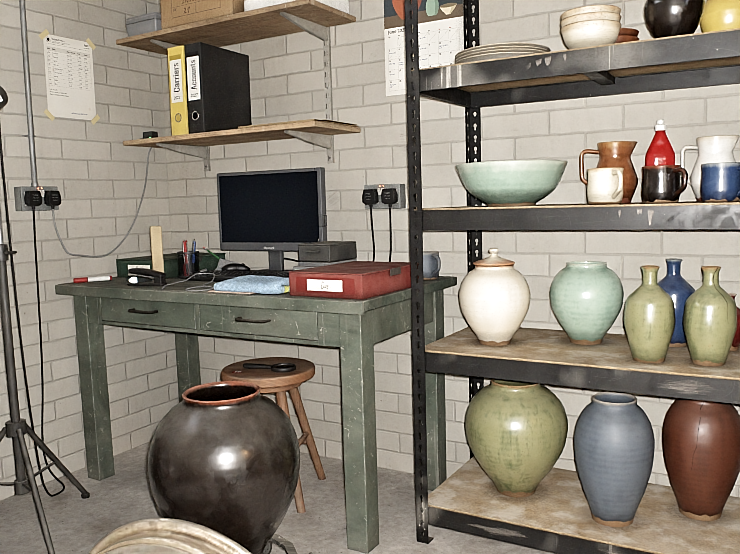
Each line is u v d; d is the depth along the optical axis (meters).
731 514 1.884
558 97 2.131
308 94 2.604
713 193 1.602
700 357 1.688
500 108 2.237
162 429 1.658
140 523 1.137
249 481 1.586
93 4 2.661
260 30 2.533
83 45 2.629
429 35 2.327
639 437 1.770
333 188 2.593
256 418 1.651
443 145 2.352
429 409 2.367
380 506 2.286
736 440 1.788
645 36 1.995
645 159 1.894
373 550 1.995
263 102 2.714
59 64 2.543
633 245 2.076
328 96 2.544
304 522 2.185
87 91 2.652
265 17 2.359
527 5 2.157
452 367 1.925
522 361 1.821
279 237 2.566
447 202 2.367
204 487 1.563
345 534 2.098
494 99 2.234
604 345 1.957
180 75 2.514
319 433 2.752
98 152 2.707
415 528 2.124
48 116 2.512
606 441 1.776
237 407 1.656
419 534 2.034
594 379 1.730
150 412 2.977
